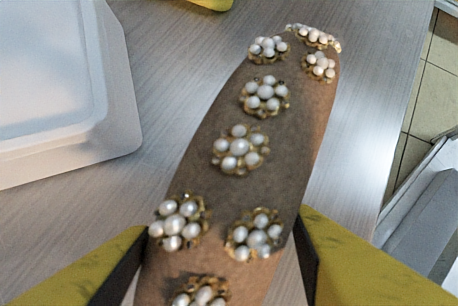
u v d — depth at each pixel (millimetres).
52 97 142
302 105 95
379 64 309
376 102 287
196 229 71
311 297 72
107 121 144
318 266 73
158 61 225
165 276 75
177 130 210
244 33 264
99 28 159
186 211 71
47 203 169
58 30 155
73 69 150
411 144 1233
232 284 79
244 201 79
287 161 86
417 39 348
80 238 168
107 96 145
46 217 167
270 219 81
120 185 185
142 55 223
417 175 1034
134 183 188
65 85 146
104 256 70
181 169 80
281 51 103
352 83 285
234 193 78
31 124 135
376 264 70
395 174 1146
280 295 193
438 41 1579
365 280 64
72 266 65
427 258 816
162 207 71
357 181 245
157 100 214
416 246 819
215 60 243
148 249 78
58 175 176
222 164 75
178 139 208
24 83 140
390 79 306
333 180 238
